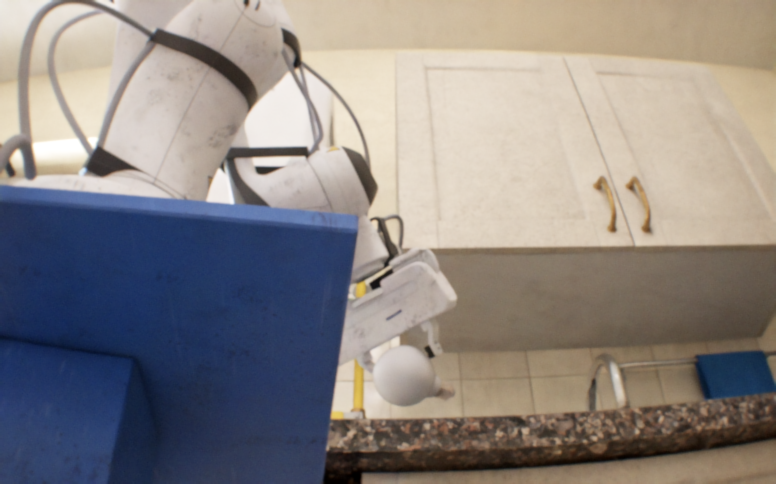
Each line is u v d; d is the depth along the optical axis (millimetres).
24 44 344
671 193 1363
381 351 1496
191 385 398
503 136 1492
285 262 319
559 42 2385
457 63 1710
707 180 1395
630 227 1289
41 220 296
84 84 2328
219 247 311
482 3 2276
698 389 1401
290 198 795
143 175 481
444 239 1269
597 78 1674
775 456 666
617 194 1358
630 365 1392
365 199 827
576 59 1738
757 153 1470
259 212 304
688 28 2309
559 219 1316
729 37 2322
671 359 1462
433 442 663
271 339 363
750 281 1338
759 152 1473
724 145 1492
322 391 401
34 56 2341
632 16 2289
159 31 556
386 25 2341
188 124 536
